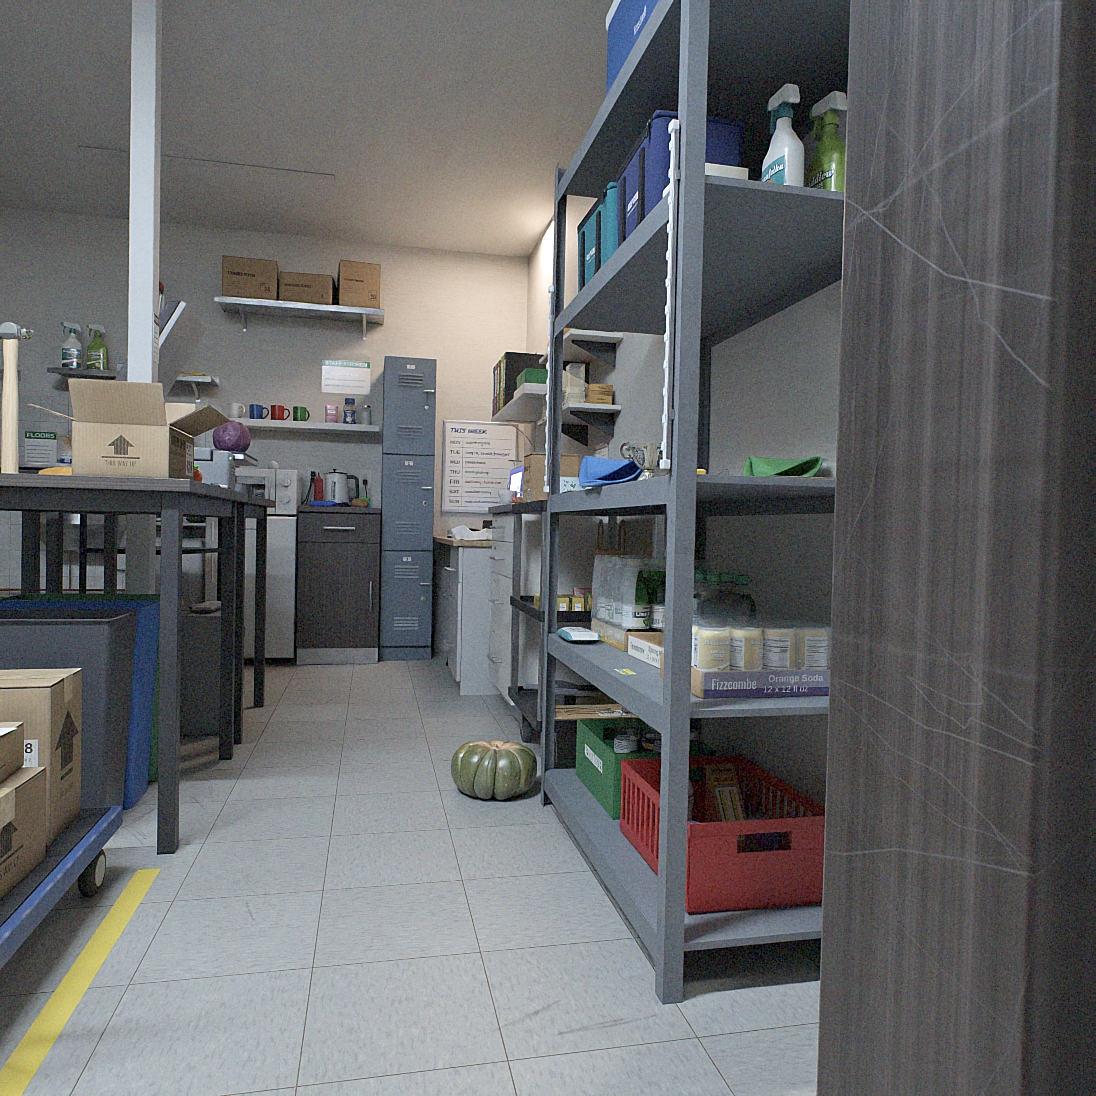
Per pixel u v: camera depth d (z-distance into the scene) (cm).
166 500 184.8
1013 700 10.1
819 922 141.0
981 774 10.6
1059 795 9.8
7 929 119.8
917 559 11.8
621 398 315.7
